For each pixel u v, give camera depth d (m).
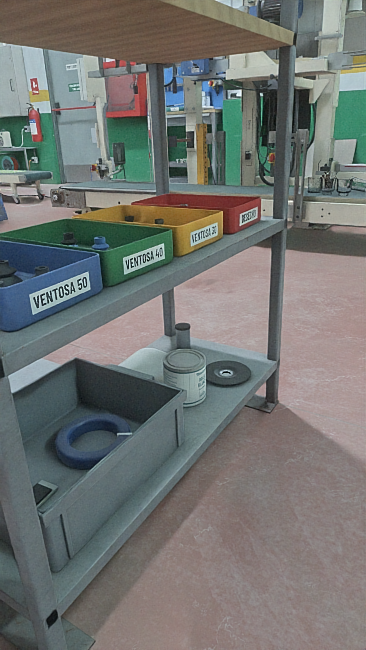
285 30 0.898
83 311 0.574
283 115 0.996
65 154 6.859
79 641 0.704
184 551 0.853
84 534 0.698
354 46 4.304
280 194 1.061
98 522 0.724
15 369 0.484
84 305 0.594
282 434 1.162
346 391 1.336
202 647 0.694
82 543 0.698
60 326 0.533
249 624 0.723
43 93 6.511
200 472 1.046
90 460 0.846
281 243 1.103
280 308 1.176
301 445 1.120
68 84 6.376
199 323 1.839
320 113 3.128
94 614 0.748
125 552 0.855
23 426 0.932
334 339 1.658
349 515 0.916
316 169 3.272
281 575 0.800
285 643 0.695
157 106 1.149
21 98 6.560
